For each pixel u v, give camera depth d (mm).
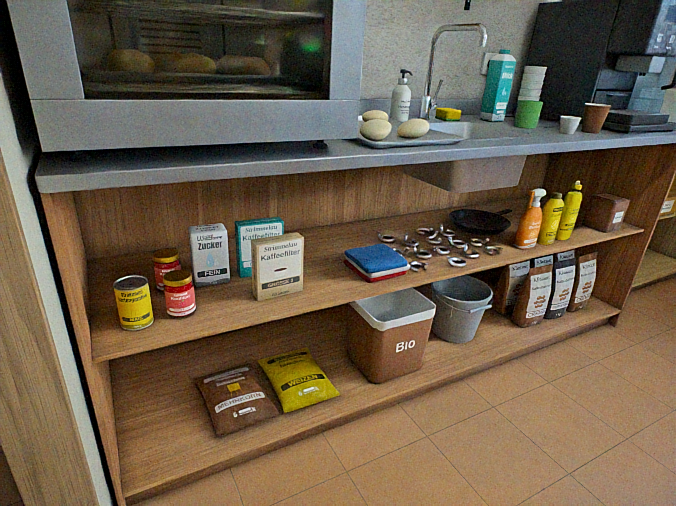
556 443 1400
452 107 1774
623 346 1911
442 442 1380
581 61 1618
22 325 588
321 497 1188
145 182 780
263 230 1250
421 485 1237
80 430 788
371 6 1461
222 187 1456
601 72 1577
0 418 624
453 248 1567
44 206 742
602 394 1622
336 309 1889
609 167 1952
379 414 1474
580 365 1773
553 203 1574
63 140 713
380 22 1499
